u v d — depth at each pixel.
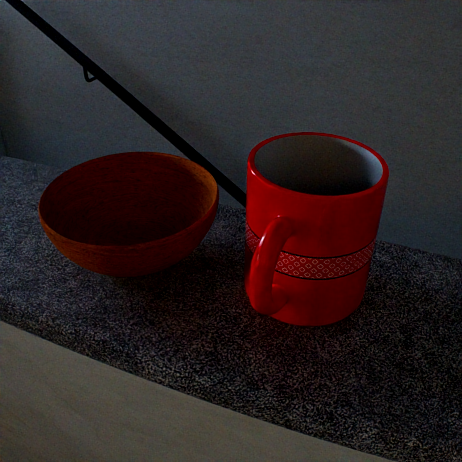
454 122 1.199
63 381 0.366
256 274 0.248
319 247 0.264
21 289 0.327
